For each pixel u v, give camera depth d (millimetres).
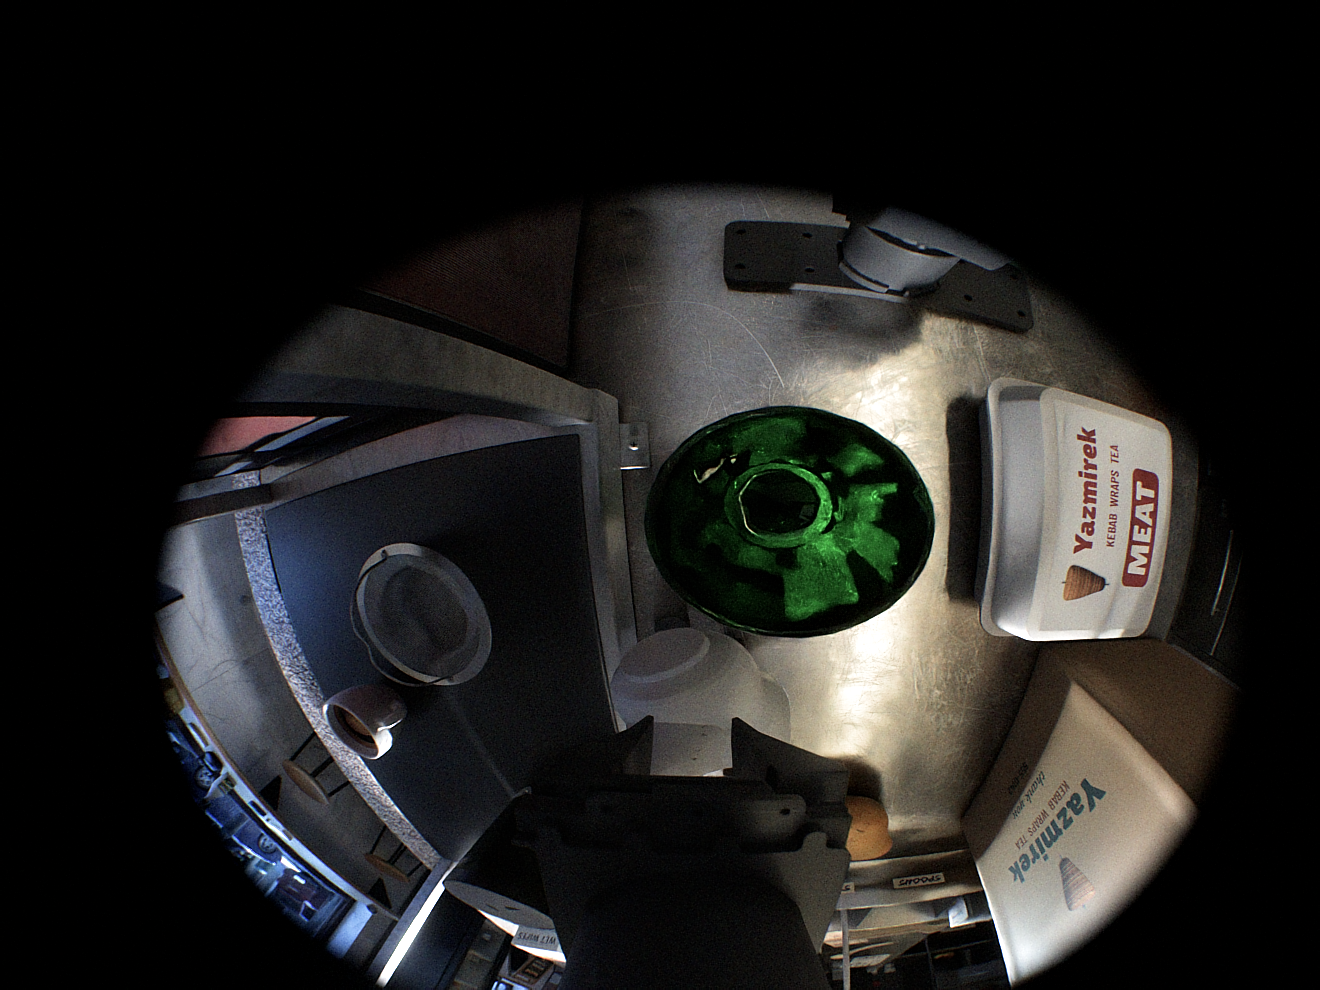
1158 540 148
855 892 355
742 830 92
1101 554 160
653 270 175
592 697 268
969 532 236
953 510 232
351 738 267
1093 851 149
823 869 87
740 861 86
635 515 258
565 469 204
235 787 1035
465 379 92
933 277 131
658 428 231
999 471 182
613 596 241
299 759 1473
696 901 73
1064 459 143
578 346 207
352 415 180
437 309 92
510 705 281
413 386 75
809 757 125
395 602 249
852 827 296
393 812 496
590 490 212
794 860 87
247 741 1160
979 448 210
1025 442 155
